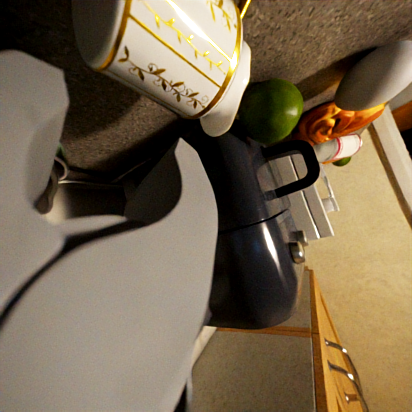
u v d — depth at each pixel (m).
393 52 0.213
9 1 0.112
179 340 0.052
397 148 0.769
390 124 0.779
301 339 0.485
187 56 0.094
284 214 0.312
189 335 0.054
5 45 0.130
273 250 0.233
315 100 0.313
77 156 0.277
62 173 0.171
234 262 0.227
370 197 0.819
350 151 0.525
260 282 0.221
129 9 0.074
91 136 0.240
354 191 0.843
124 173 0.338
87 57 0.095
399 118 1.086
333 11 0.171
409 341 0.789
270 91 0.200
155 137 0.279
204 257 0.071
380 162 0.802
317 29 0.182
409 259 0.775
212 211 0.088
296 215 0.478
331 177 0.881
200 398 0.410
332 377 0.445
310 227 0.465
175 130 0.275
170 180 0.093
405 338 0.794
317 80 0.260
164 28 0.083
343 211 0.864
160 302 0.053
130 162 0.341
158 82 0.100
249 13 0.149
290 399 0.359
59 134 0.076
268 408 0.354
